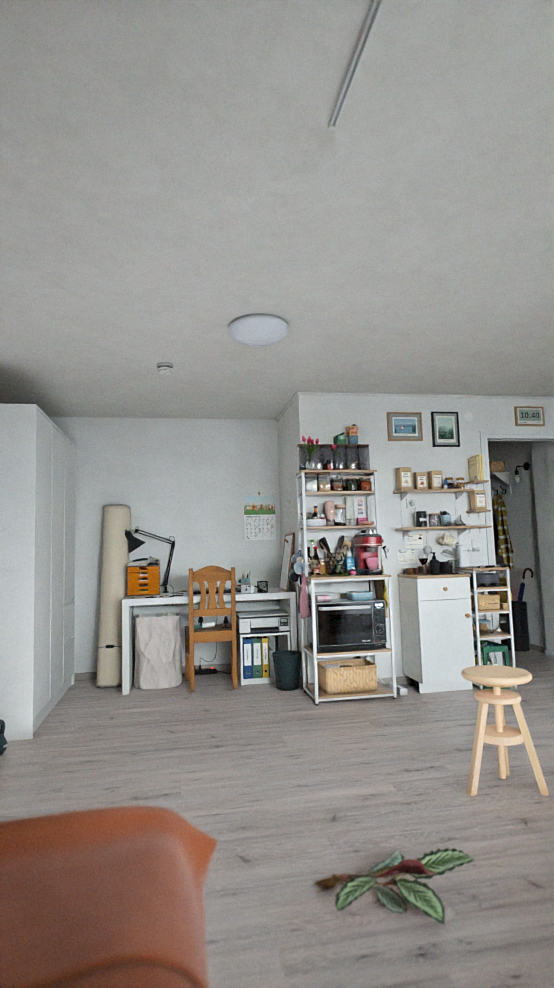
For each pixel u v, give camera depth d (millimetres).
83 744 3291
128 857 1030
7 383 4154
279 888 1838
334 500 4565
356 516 4584
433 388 4623
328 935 1609
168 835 1129
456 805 2385
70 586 4727
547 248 2466
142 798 2543
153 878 966
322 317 3133
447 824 2225
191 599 4504
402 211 2161
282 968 1487
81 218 2145
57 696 4250
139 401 4754
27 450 3585
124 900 902
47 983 738
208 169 1890
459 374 4262
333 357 3797
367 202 2098
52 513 4066
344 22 1375
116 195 2013
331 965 1493
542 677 4582
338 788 2587
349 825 2240
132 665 4807
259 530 5408
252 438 5498
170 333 3297
